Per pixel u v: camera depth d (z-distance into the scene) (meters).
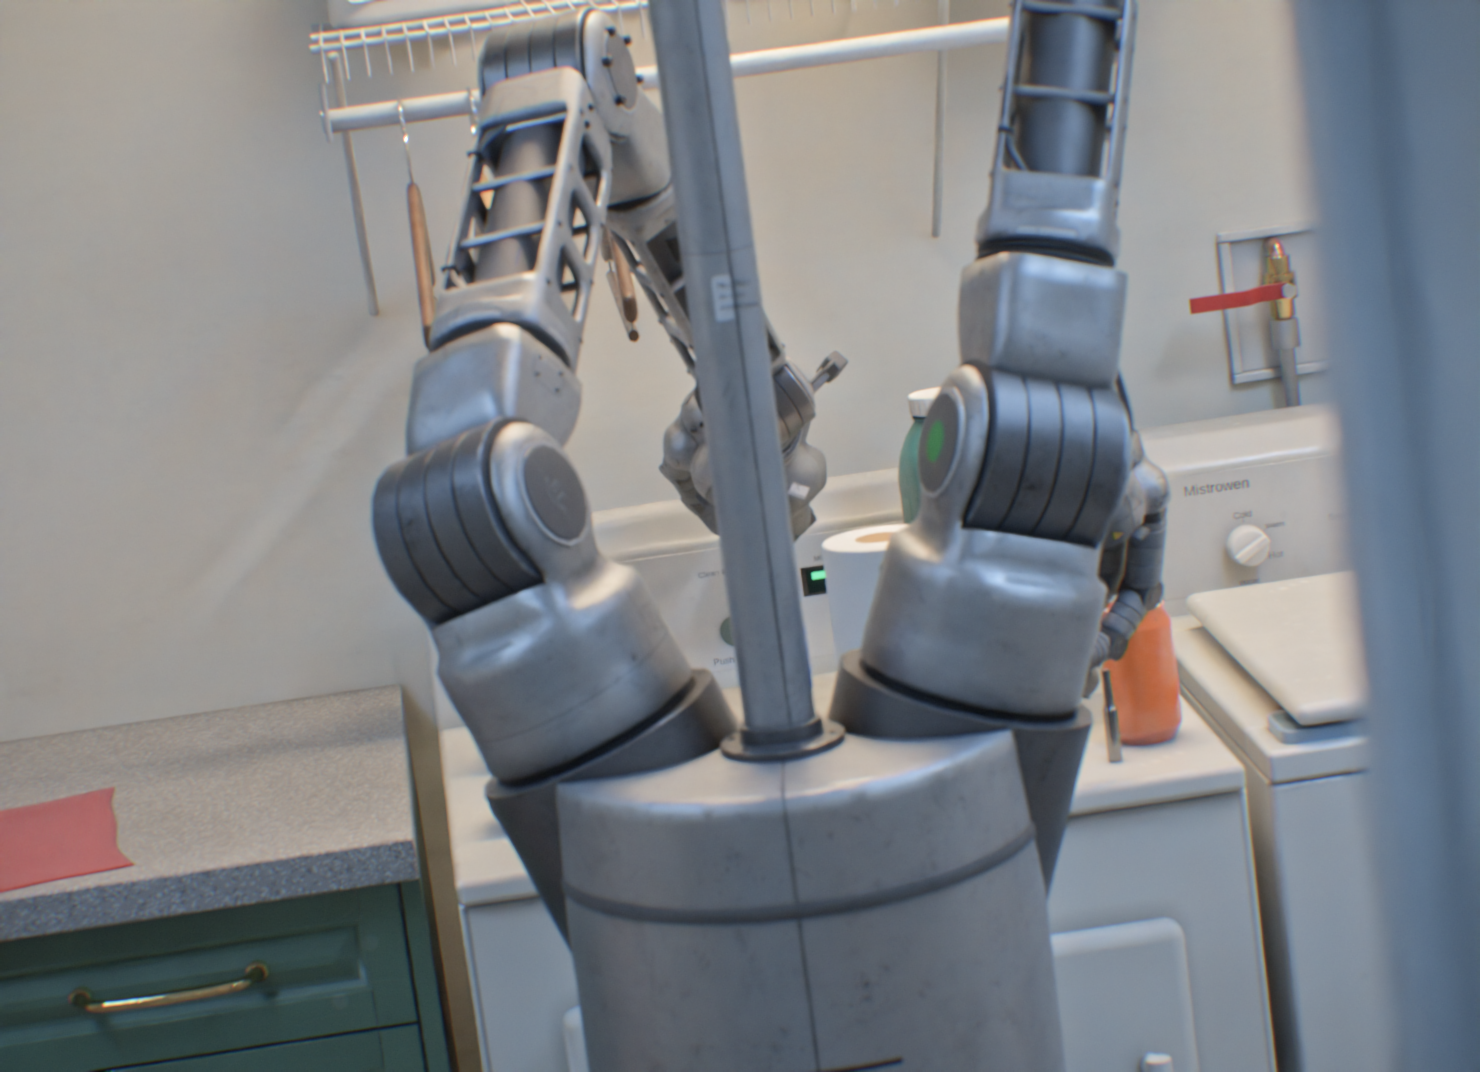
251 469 4.270
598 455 4.303
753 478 2.924
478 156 3.245
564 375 3.081
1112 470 2.956
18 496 4.252
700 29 2.859
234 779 4.013
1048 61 3.029
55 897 3.701
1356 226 0.780
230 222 4.219
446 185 4.233
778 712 2.958
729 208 2.887
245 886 3.716
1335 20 0.772
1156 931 3.585
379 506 2.994
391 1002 3.791
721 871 2.868
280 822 3.832
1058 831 3.024
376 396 4.268
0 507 4.253
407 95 4.212
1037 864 2.999
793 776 2.902
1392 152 0.778
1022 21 3.115
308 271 4.237
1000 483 2.934
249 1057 3.788
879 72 4.254
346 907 3.770
